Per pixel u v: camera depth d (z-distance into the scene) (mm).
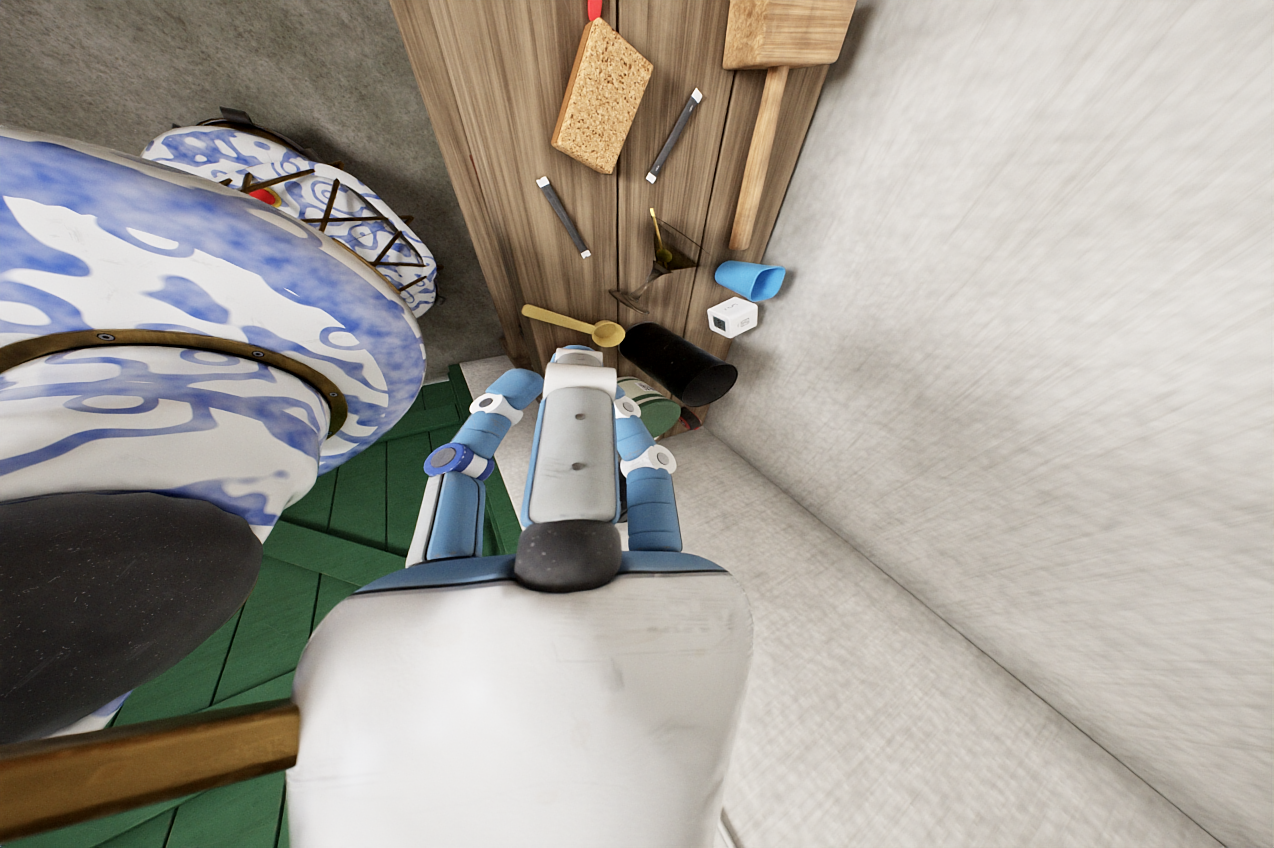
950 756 431
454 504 104
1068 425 352
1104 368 316
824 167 450
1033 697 484
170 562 127
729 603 62
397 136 779
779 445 749
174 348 196
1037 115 292
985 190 335
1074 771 423
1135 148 260
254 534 171
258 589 639
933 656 523
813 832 377
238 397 190
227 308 201
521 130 311
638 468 131
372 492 840
